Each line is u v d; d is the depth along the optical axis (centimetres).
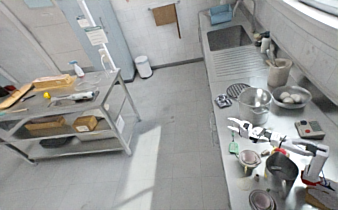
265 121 114.8
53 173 238.2
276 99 125.5
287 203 82.6
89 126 198.7
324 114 111.3
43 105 194.2
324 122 107.5
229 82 153.0
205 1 298.3
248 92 118.3
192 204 172.3
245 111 111.4
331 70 106.3
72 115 234.3
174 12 302.2
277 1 160.2
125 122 252.7
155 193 187.7
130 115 261.5
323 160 69.4
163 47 352.1
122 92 344.7
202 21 274.1
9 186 241.1
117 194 196.5
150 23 325.6
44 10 341.5
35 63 397.4
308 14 119.2
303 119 111.4
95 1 271.9
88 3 274.4
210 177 187.0
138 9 312.6
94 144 234.8
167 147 226.2
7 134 323.9
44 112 183.6
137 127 264.9
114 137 234.5
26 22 358.9
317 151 69.5
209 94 283.1
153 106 292.6
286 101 117.5
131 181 203.8
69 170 235.6
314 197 82.0
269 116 118.1
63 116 237.1
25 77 423.3
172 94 304.9
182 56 361.2
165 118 265.5
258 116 109.7
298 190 85.4
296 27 133.7
